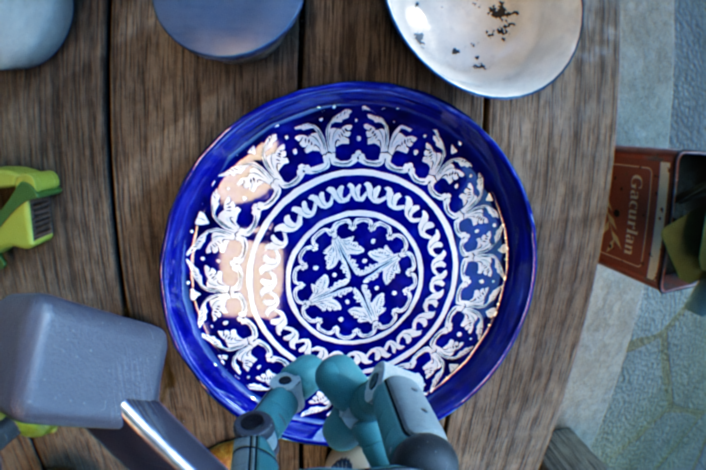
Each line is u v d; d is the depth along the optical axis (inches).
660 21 17.20
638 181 13.75
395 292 12.47
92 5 9.48
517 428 15.50
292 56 10.67
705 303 11.71
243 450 4.69
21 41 7.78
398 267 12.25
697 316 55.36
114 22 9.73
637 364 55.90
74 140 10.53
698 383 60.76
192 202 10.78
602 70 11.62
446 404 13.05
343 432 5.72
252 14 7.63
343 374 5.48
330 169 11.23
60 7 8.46
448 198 11.81
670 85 18.36
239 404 12.23
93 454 13.67
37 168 10.59
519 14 10.52
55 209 11.01
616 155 14.87
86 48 9.82
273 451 4.86
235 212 11.25
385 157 11.28
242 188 11.10
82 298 11.89
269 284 11.95
